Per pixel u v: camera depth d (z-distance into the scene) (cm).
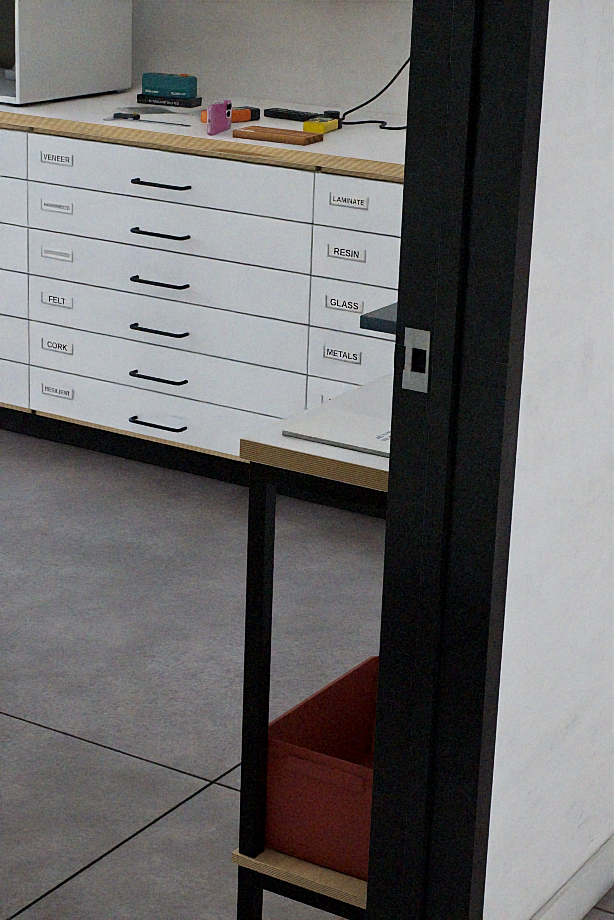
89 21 536.6
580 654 292.6
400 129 507.9
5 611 426.4
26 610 427.4
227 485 513.9
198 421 506.5
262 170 477.1
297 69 547.7
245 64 556.3
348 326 475.1
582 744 300.9
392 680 268.2
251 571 287.0
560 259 257.7
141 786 351.0
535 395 259.2
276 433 284.2
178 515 490.1
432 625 260.8
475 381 249.7
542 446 264.6
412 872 272.7
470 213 244.2
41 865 323.1
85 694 387.2
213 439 505.4
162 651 408.8
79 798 345.8
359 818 292.1
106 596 436.9
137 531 477.9
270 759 298.4
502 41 236.2
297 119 515.2
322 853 297.6
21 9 511.4
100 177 503.8
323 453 275.8
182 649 410.2
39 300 524.8
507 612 265.3
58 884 317.7
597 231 266.7
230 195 483.9
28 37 516.0
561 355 264.2
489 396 249.2
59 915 308.5
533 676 278.0
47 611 427.3
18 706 380.9
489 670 260.7
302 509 497.9
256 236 482.8
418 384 254.1
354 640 418.2
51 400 531.3
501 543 256.0
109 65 548.1
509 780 277.7
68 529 477.4
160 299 503.3
